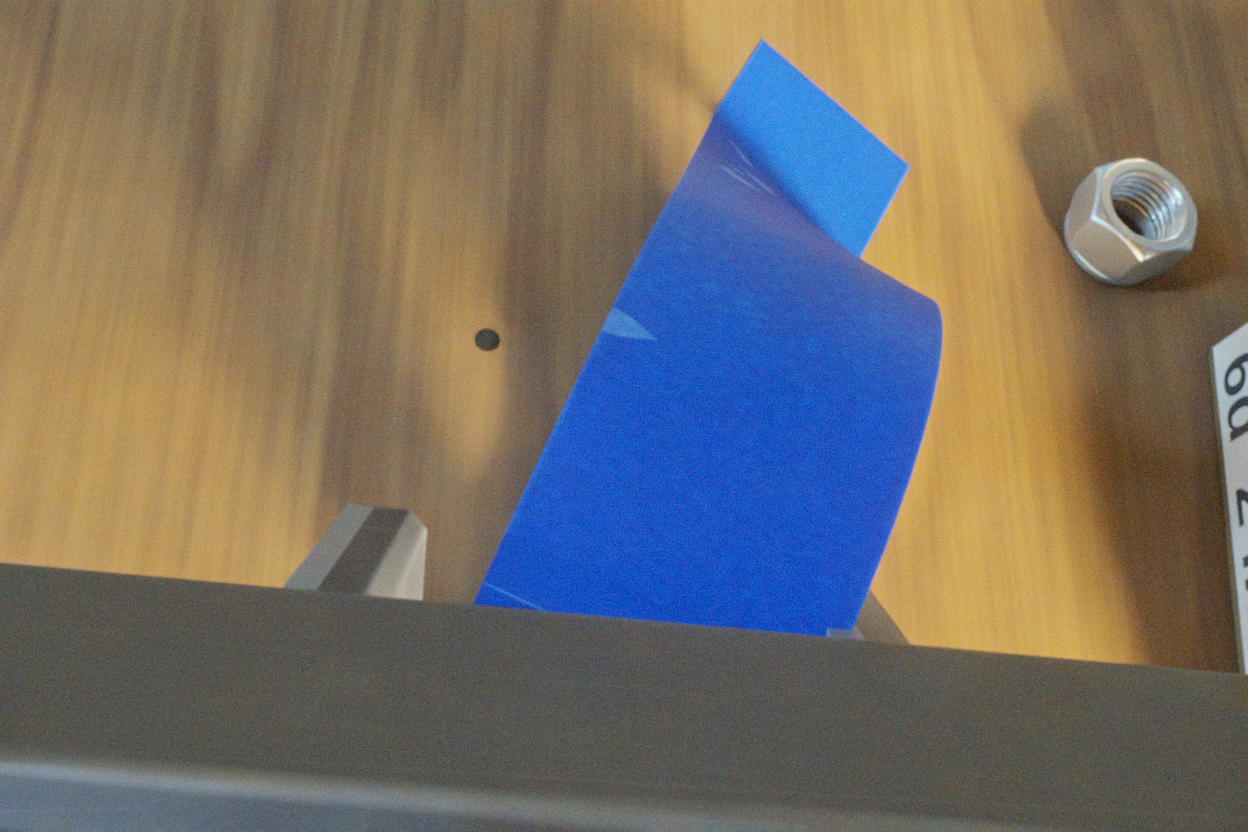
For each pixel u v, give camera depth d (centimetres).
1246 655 20.5
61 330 19.2
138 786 5.9
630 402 11.9
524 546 11.6
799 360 12.4
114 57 21.2
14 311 19.2
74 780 5.9
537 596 11.7
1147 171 22.6
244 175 20.8
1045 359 22.3
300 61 21.8
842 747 6.9
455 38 22.6
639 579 11.6
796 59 23.8
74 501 18.3
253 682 6.9
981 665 8.0
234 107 21.2
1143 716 7.6
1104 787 6.8
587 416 11.8
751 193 17.2
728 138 21.9
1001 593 20.5
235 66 21.5
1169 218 22.8
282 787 6.0
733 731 6.9
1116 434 22.0
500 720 6.8
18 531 18.0
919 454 21.2
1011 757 7.0
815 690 7.5
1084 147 24.3
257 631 7.4
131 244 20.0
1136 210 23.4
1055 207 23.6
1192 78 25.5
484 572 19.1
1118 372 22.5
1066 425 21.9
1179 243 22.1
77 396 18.9
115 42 21.3
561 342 20.7
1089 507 21.4
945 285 22.5
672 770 6.5
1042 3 25.5
